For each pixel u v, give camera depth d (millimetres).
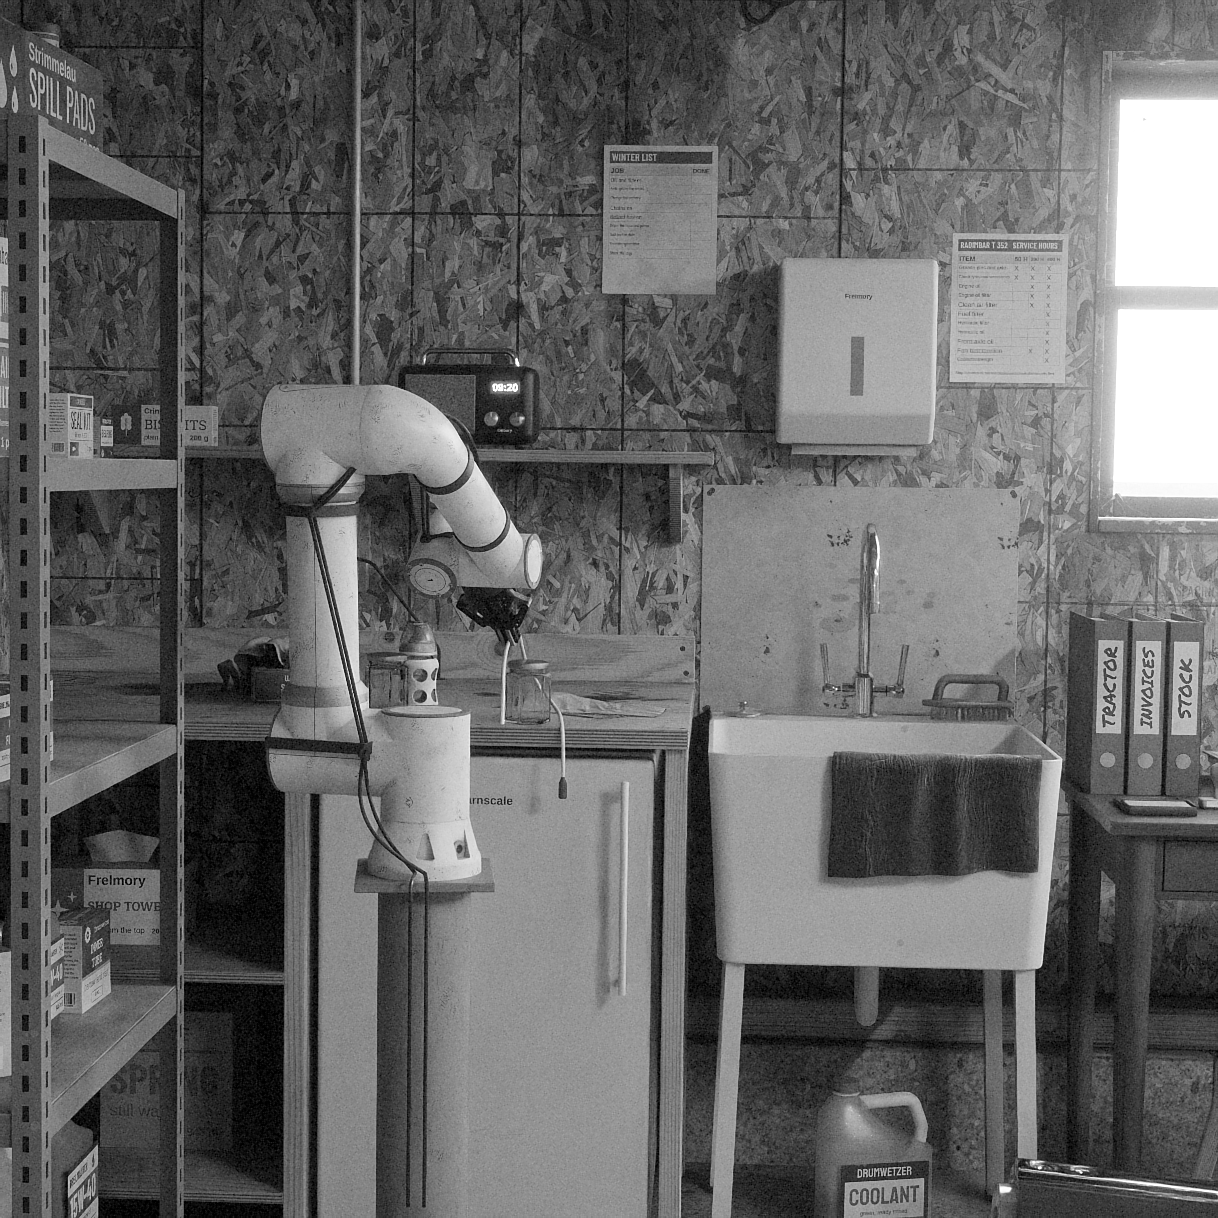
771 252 4042
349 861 3429
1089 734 3684
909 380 3914
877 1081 4011
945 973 4110
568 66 4041
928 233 4024
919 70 4006
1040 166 4005
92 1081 2844
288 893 3423
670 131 4038
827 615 4075
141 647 4134
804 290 3914
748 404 4063
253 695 3680
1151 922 3416
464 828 2773
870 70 4011
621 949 3370
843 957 3400
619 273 4058
